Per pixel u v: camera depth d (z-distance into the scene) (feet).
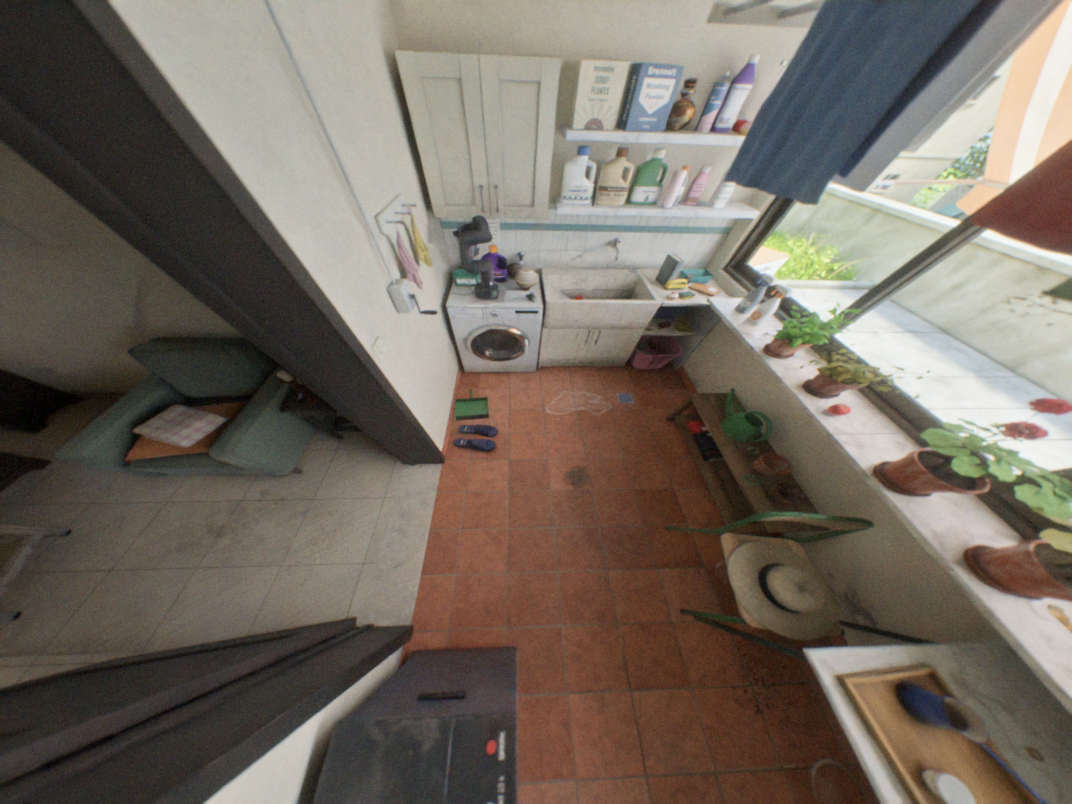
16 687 3.075
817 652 2.673
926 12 1.484
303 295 2.205
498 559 5.054
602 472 6.254
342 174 2.701
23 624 4.289
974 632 3.053
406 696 2.718
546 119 4.096
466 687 2.871
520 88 3.833
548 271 7.061
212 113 1.542
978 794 2.133
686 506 5.794
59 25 1.079
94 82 1.208
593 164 4.989
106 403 7.153
